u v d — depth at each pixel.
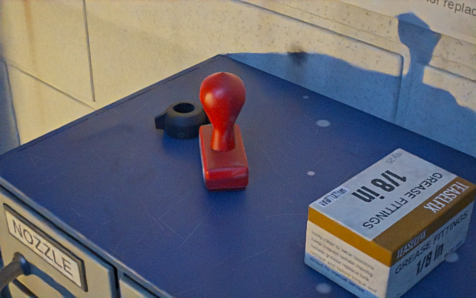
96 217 0.490
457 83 0.541
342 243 0.418
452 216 0.434
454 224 0.441
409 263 0.415
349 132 0.583
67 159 0.548
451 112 0.555
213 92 0.491
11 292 0.599
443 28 0.521
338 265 0.428
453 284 0.436
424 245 0.420
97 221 0.486
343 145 0.567
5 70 1.028
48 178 0.527
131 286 0.449
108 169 0.538
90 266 0.474
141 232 0.477
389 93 0.588
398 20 0.554
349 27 0.594
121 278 0.455
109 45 0.826
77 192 0.513
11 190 0.523
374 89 0.597
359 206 0.426
